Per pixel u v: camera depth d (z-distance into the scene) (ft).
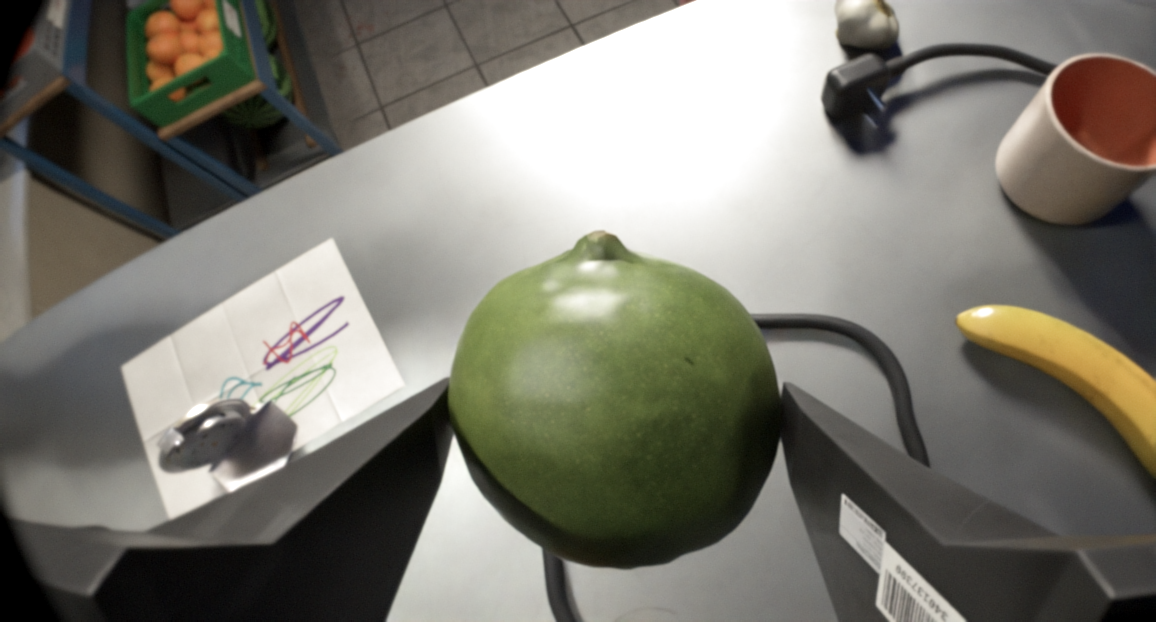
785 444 0.402
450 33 6.017
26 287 3.301
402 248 1.288
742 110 1.344
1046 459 1.063
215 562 0.182
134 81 3.916
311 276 1.279
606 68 1.406
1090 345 1.025
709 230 1.254
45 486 1.163
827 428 0.342
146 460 1.170
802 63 1.375
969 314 1.094
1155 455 0.975
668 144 1.328
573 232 1.273
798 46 1.392
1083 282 1.165
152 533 0.204
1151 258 1.171
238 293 1.279
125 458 1.174
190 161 4.432
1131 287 1.155
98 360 1.255
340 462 0.275
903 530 0.265
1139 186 1.025
